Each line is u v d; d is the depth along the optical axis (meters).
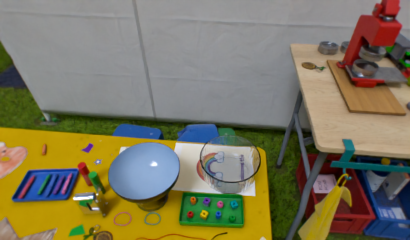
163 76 1.459
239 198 0.828
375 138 0.697
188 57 1.364
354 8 1.124
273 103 1.508
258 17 1.189
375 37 0.753
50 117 1.871
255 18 1.193
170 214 0.791
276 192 1.414
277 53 1.299
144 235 0.743
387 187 1.395
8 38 1.392
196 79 1.451
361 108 0.771
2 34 1.380
